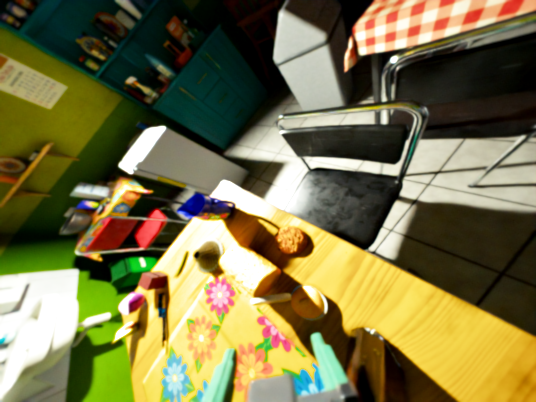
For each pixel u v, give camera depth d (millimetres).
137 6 1360
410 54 343
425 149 965
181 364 401
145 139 1178
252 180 1649
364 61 1521
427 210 846
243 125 2163
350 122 1321
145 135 1234
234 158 1985
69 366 934
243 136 2086
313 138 492
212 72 1615
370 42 634
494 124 505
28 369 695
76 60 1307
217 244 503
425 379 213
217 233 532
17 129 1306
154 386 415
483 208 747
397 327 245
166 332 472
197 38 1463
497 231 698
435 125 589
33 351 722
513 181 733
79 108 1450
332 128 424
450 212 798
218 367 157
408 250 821
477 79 369
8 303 1012
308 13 850
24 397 767
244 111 2040
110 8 1284
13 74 1179
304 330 303
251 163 1772
